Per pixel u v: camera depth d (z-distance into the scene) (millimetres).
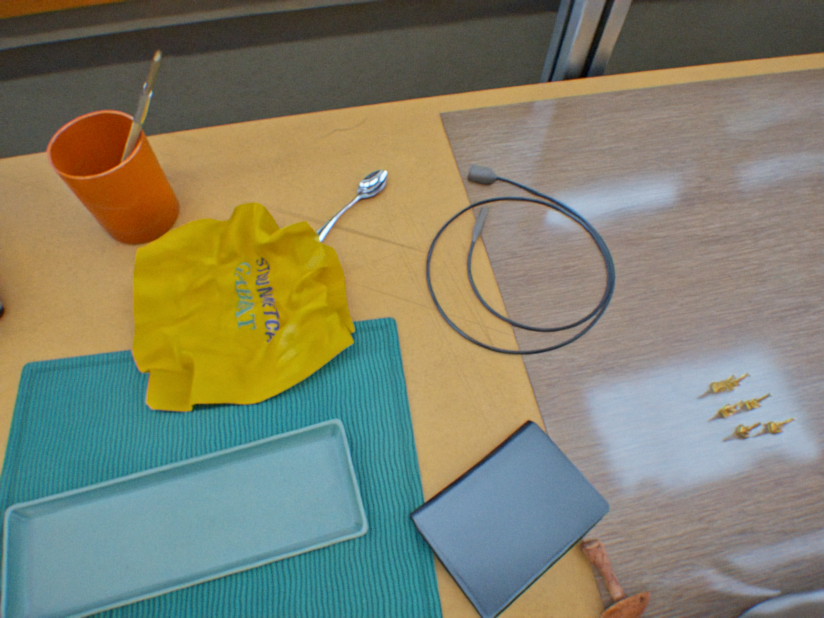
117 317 480
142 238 512
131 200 467
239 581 374
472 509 386
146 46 626
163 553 378
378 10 647
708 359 461
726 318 481
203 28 622
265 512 392
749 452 421
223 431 427
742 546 387
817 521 395
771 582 375
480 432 431
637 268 507
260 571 377
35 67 618
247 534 384
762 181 563
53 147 450
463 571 365
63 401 438
